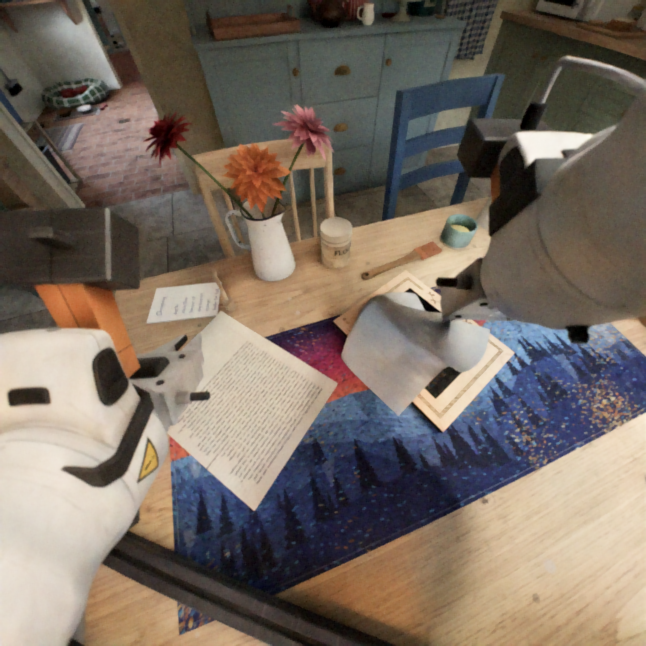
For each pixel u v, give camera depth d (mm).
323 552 324
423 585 307
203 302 540
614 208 95
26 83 3082
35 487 111
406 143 842
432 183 2190
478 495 356
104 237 153
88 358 136
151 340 496
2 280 146
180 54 1480
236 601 278
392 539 331
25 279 148
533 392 435
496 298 184
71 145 2660
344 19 1408
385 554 323
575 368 458
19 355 130
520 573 311
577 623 285
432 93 777
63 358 133
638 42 1313
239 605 277
